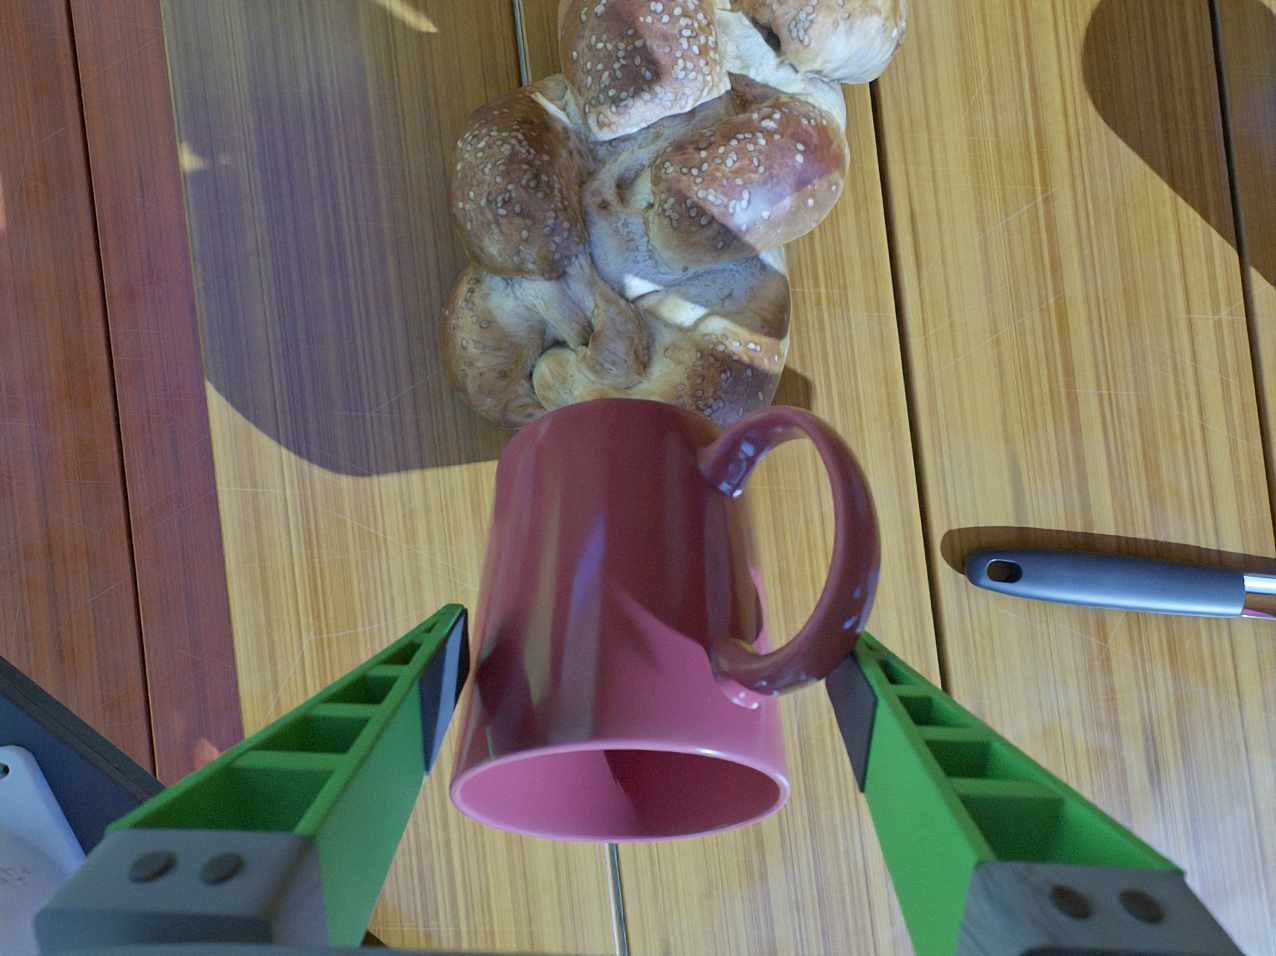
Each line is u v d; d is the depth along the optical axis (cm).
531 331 26.3
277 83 30.2
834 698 16.5
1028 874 9.5
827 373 30.4
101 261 57.2
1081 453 30.5
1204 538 30.5
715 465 19.5
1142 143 30.7
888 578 30.3
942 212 30.5
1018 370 30.5
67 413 56.6
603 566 17.1
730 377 24.9
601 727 14.7
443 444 30.1
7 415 56.5
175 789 10.5
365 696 13.9
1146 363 30.6
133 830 9.7
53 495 56.5
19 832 25.4
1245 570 30.5
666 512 18.2
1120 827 10.4
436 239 30.2
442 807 29.8
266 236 30.1
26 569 56.3
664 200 23.5
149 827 10.0
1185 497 30.5
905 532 30.3
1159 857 9.9
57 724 26.5
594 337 24.9
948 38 30.6
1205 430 30.6
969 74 30.6
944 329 30.5
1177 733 30.3
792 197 23.8
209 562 56.5
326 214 30.1
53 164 56.9
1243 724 30.4
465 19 30.3
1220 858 30.3
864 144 30.5
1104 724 30.3
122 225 56.8
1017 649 30.3
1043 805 11.1
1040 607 30.3
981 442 30.4
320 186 30.1
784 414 18.2
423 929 29.7
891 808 12.9
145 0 57.1
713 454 19.5
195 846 9.4
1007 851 11.4
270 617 29.8
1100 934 8.7
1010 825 11.2
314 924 9.8
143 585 56.4
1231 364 30.6
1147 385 30.6
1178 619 30.4
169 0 30.2
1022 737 30.2
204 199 30.1
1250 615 29.6
